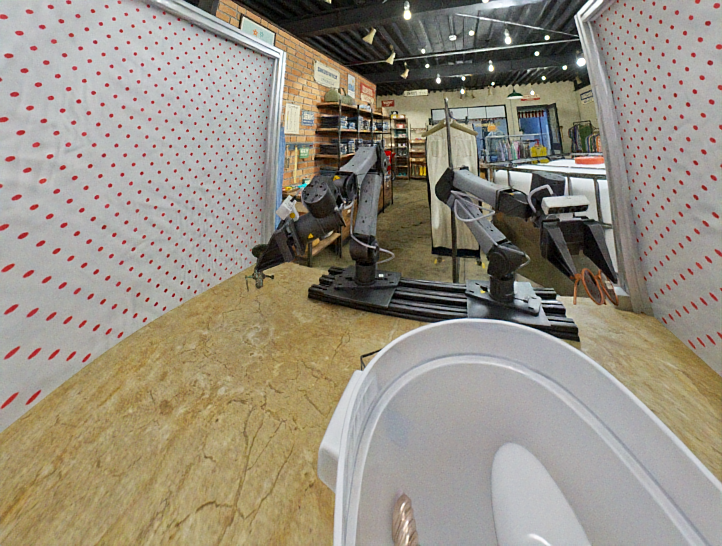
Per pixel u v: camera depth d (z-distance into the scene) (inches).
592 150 204.84
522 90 303.10
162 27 25.37
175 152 25.41
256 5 114.53
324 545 9.65
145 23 23.62
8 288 13.67
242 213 32.97
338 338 19.76
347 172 25.75
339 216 21.49
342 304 24.61
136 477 11.49
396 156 326.23
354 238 27.48
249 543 9.82
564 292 41.46
